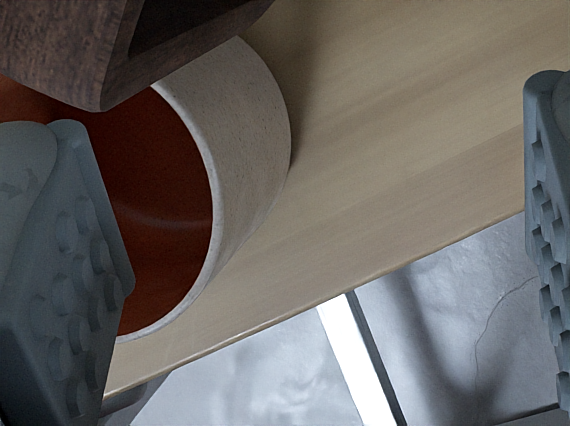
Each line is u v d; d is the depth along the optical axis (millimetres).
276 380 1346
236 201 277
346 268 349
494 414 1289
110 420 644
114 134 354
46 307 72
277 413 1359
